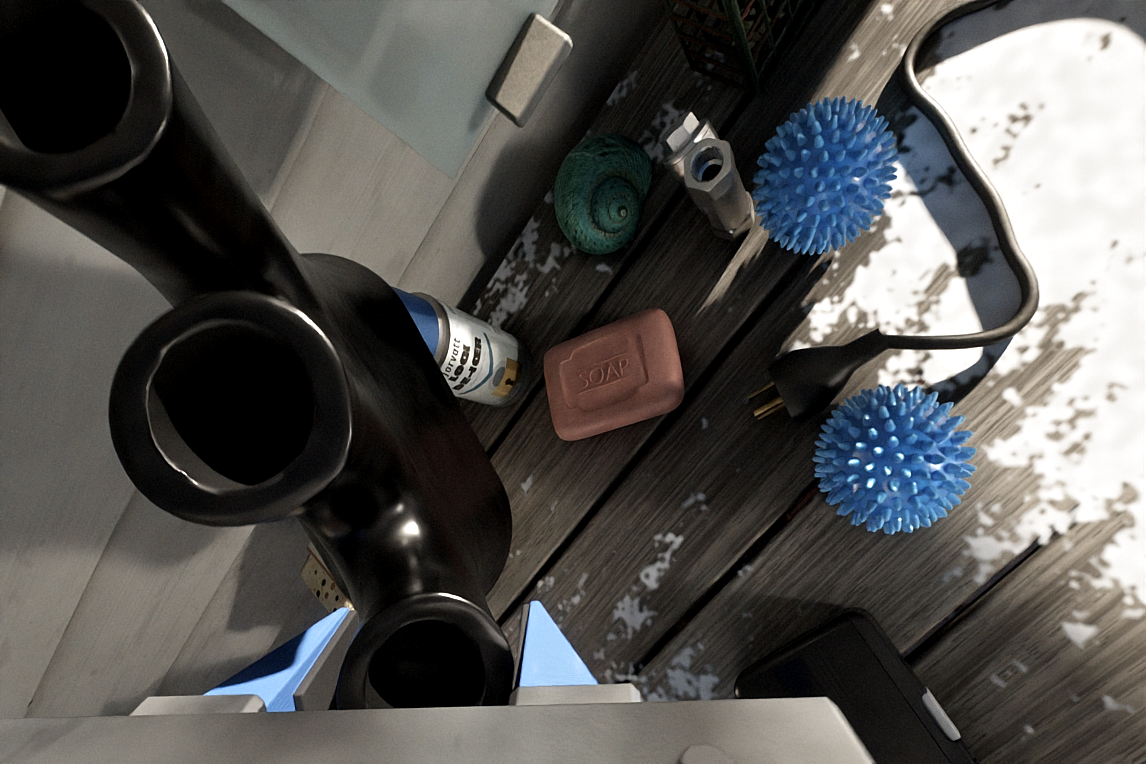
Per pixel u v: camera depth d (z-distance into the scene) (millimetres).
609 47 402
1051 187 286
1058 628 281
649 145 390
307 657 117
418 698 138
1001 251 295
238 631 590
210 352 96
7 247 269
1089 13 280
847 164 277
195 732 76
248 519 89
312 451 91
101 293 301
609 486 403
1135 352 270
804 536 338
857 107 287
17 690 443
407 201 379
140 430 86
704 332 369
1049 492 284
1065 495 281
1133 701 268
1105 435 274
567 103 412
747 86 360
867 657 293
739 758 67
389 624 112
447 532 167
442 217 416
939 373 307
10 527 355
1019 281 288
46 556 382
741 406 357
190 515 88
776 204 299
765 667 317
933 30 308
